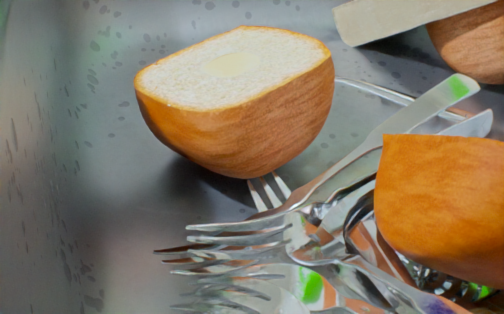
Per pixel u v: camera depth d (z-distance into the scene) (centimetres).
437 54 54.2
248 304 34.2
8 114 27.3
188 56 44.1
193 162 45.4
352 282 38.7
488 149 33.3
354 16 53.5
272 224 38.2
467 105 49.9
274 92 39.7
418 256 35.6
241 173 40.9
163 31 54.7
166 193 43.2
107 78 51.1
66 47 48.9
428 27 51.7
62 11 49.2
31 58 35.1
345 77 52.1
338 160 45.8
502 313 37.3
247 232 40.8
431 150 36.0
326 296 35.5
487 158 33.2
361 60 53.6
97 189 42.2
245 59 43.0
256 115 39.3
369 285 38.6
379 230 38.2
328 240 40.3
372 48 54.7
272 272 36.1
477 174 33.3
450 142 35.0
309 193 40.8
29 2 37.5
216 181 44.2
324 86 42.2
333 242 40.0
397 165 37.8
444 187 34.4
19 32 32.9
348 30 54.4
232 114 38.6
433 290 41.9
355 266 36.2
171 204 42.6
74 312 33.5
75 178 40.9
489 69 49.1
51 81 41.1
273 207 42.7
